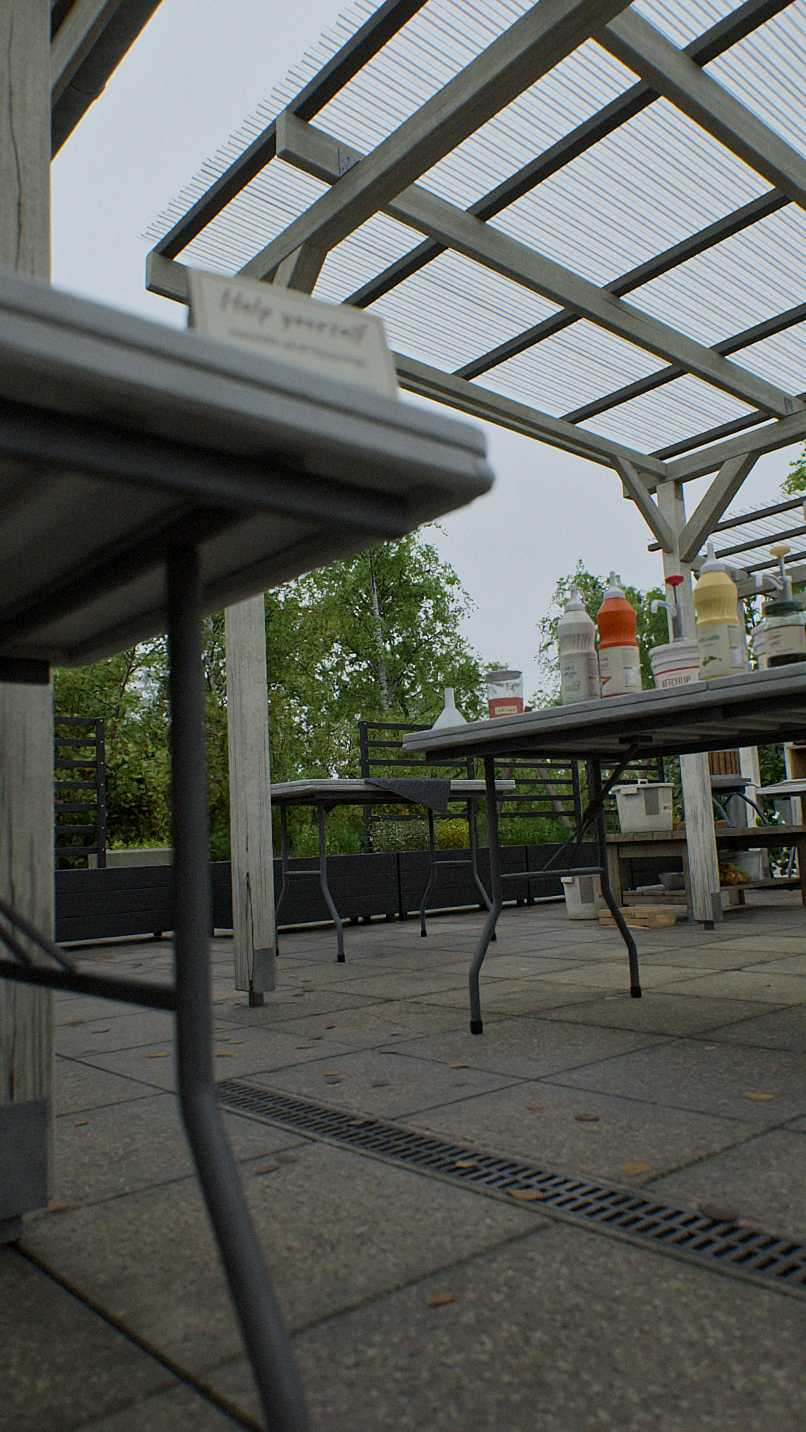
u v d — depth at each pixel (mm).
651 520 4727
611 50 2393
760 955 3573
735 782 5538
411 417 636
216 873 5560
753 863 5583
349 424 602
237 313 656
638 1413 787
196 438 629
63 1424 813
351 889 5846
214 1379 871
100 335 503
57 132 2530
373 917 6514
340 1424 793
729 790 5621
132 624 1092
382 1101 1795
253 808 3053
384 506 666
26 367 482
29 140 1389
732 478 4572
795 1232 1123
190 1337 949
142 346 517
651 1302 972
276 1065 2144
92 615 1068
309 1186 1359
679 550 4772
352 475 705
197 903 656
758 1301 963
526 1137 1532
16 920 764
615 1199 1256
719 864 5422
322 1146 1539
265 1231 1205
